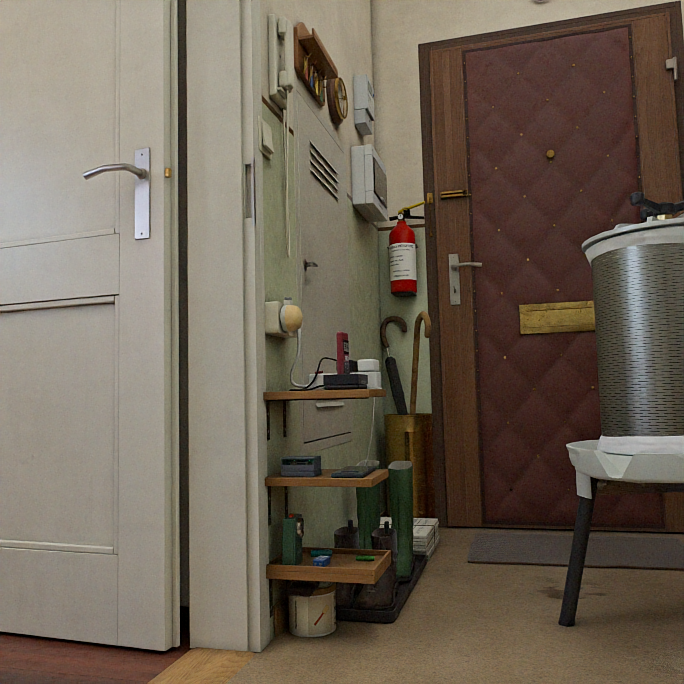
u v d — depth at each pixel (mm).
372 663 1325
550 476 2548
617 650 1360
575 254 2588
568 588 1511
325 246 2032
